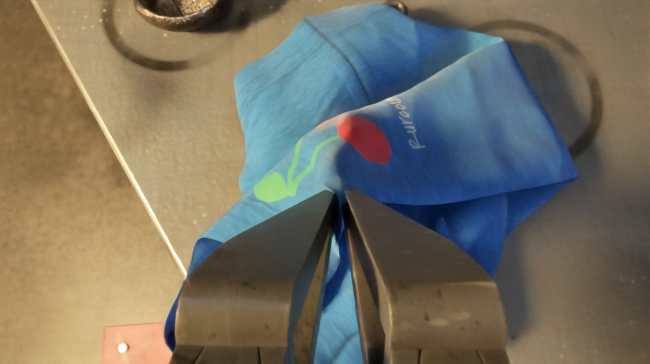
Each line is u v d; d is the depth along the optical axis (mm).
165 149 211
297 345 103
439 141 184
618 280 197
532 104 201
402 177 161
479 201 187
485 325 69
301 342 104
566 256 200
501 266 197
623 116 223
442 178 170
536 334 189
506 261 198
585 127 221
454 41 219
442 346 70
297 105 189
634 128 221
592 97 226
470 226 183
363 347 107
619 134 220
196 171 208
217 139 213
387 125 176
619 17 243
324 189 137
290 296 71
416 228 99
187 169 208
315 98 189
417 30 208
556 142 197
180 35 232
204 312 71
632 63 233
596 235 203
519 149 188
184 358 69
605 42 237
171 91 221
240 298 71
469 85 198
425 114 188
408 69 208
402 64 206
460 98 195
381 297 76
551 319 191
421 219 188
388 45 202
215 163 209
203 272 76
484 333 69
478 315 69
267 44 231
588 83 229
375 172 153
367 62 196
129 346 998
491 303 70
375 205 118
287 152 180
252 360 69
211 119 217
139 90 221
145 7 213
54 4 236
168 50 229
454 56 220
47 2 236
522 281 195
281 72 201
